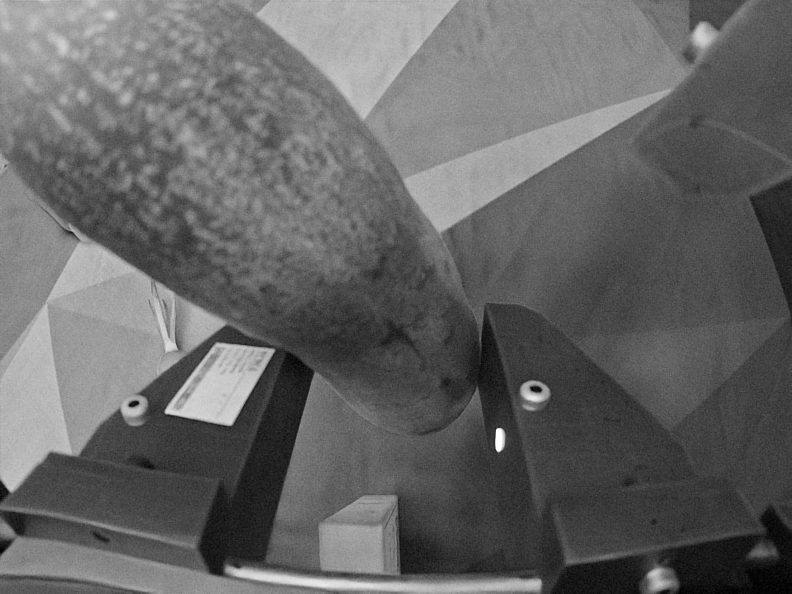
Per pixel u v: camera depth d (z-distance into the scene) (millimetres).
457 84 368
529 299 306
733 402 277
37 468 59
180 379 95
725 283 307
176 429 81
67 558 54
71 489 57
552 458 79
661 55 389
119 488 59
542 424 87
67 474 59
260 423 85
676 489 63
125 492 58
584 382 99
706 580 59
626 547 54
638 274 310
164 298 310
